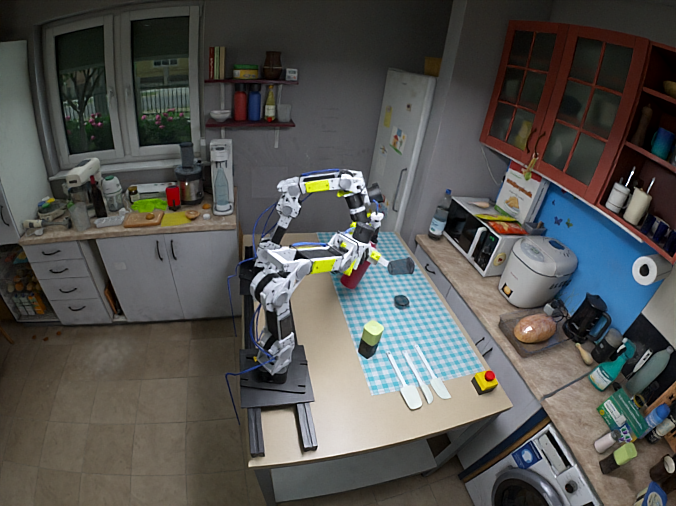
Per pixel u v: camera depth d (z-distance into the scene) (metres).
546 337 1.177
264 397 0.877
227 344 2.122
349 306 1.320
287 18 1.601
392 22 1.752
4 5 0.820
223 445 1.522
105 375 1.706
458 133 1.542
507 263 1.421
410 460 1.369
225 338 2.163
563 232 1.416
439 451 1.624
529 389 1.064
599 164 0.915
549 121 1.112
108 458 1.280
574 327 1.221
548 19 1.188
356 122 2.166
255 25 1.581
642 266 0.780
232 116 1.908
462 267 1.639
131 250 1.682
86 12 1.215
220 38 1.573
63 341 1.822
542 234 1.560
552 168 1.145
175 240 1.736
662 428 0.694
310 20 1.642
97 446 1.313
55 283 1.626
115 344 1.925
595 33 0.760
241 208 2.348
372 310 1.316
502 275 1.468
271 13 1.557
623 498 0.584
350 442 0.832
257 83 1.752
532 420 1.032
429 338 1.214
